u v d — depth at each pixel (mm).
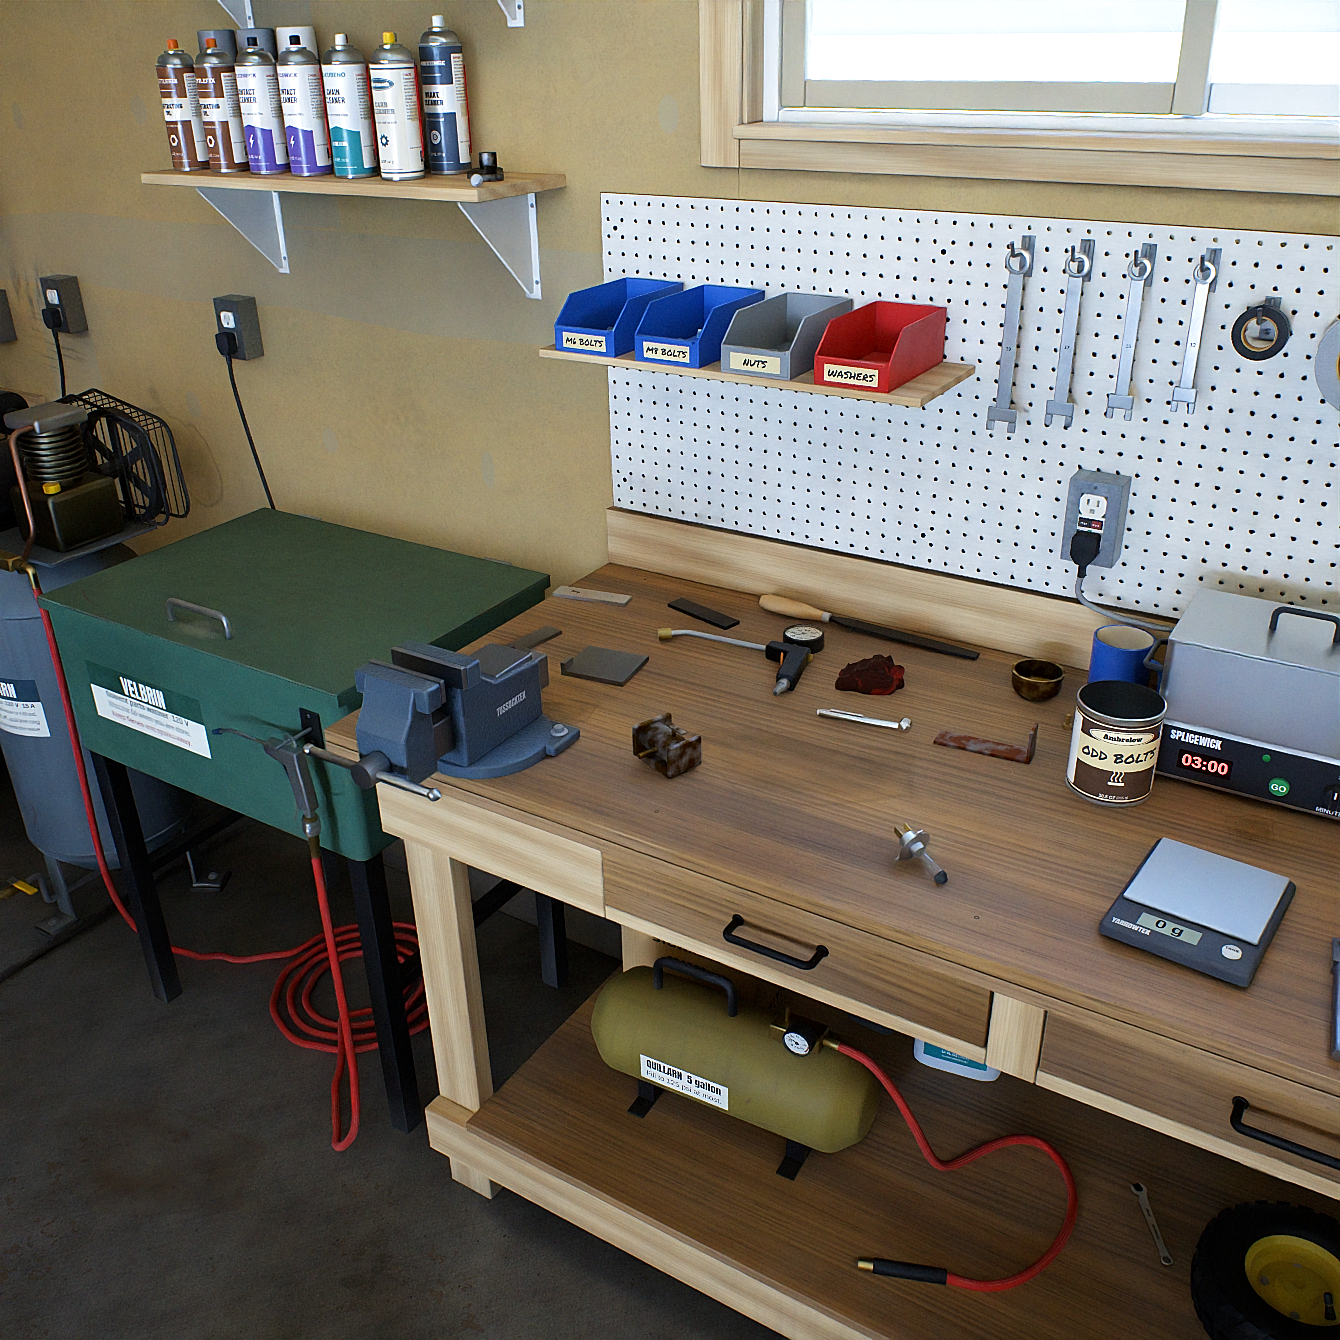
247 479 2702
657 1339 1891
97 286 2717
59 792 2621
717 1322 1915
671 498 2093
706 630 1969
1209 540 1654
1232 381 1563
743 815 1507
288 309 2432
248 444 2654
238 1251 2041
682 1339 1891
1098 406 1663
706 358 1747
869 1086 1829
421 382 2322
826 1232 1799
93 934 2776
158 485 2501
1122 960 1261
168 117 2149
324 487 2579
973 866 1407
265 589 2184
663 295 1874
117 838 2401
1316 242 1454
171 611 2067
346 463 2516
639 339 1768
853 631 1956
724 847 1449
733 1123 1983
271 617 2078
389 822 1785
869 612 1981
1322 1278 1660
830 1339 1716
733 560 2080
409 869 1870
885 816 1499
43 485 2373
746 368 1696
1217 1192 1844
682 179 1881
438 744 1542
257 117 2048
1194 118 1544
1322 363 1438
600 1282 1981
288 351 2478
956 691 1775
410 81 1896
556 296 2085
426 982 1965
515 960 2676
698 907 1514
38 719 2542
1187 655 1471
